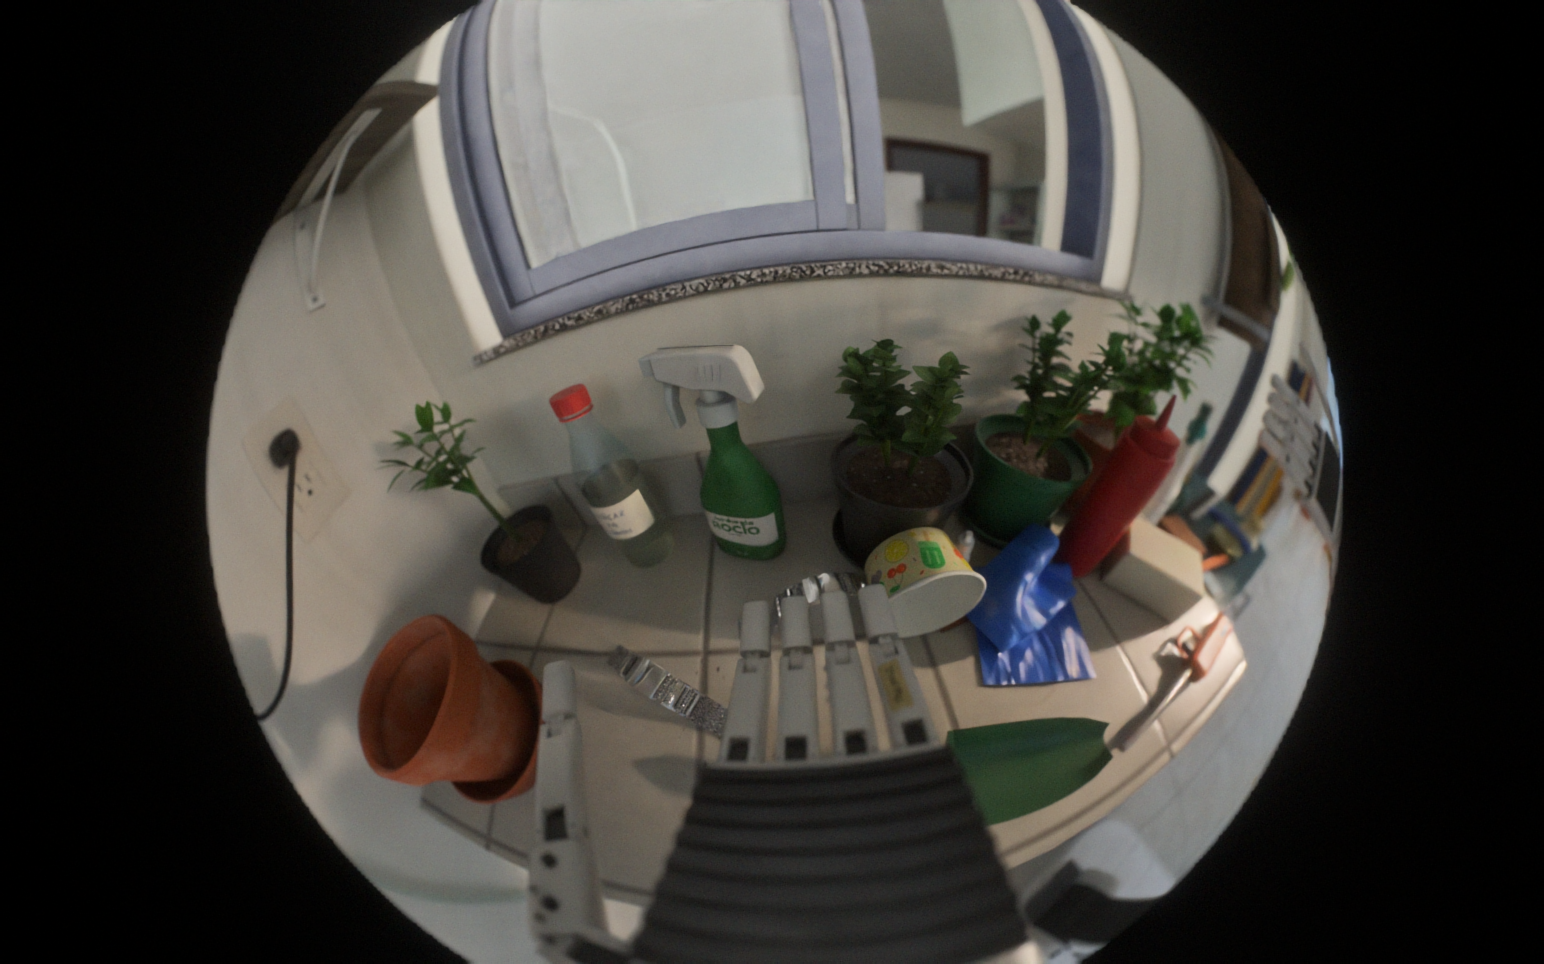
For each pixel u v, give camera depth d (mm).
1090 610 215
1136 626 185
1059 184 243
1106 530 200
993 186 1676
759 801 57
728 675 238
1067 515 309
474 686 136
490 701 149
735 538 309
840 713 92
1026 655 202
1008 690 188
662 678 191
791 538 350
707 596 303
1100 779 108
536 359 259
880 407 220
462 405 275
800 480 375
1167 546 185
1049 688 178
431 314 201
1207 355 252
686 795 164
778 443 341
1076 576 244
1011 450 271
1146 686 142
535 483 349
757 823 50
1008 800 121
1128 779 95
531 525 302
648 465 345
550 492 359
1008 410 337
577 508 381
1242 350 219
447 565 256
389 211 113
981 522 303
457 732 108
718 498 280
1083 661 182
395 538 194
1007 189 1583
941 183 3572
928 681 211
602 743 193
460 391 263
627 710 216
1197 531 310
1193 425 217
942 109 1292
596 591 318
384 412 187
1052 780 118
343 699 88
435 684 160
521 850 110
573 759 74
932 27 455
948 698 197
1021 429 299
